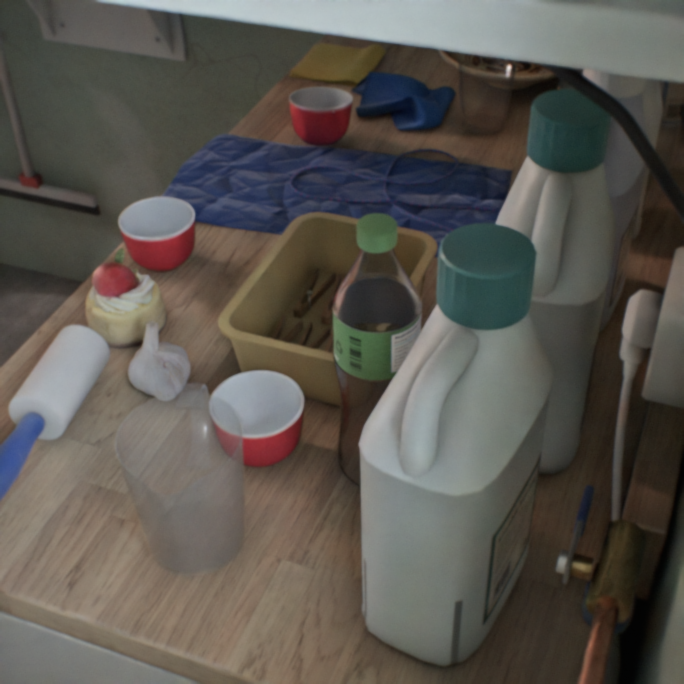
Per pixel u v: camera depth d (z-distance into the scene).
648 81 1.027
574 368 0.788
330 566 0.798
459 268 0.601
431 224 1.158
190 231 1.072
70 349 0.928
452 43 0.396
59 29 2.134
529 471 0.694
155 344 0.926
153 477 0.874
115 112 2.234
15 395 0.895
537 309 0.755
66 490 0.865
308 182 1.234
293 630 0.754
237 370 0.977
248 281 0.969
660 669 0.541
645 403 0.929
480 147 1.292
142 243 1.055
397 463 0.622
